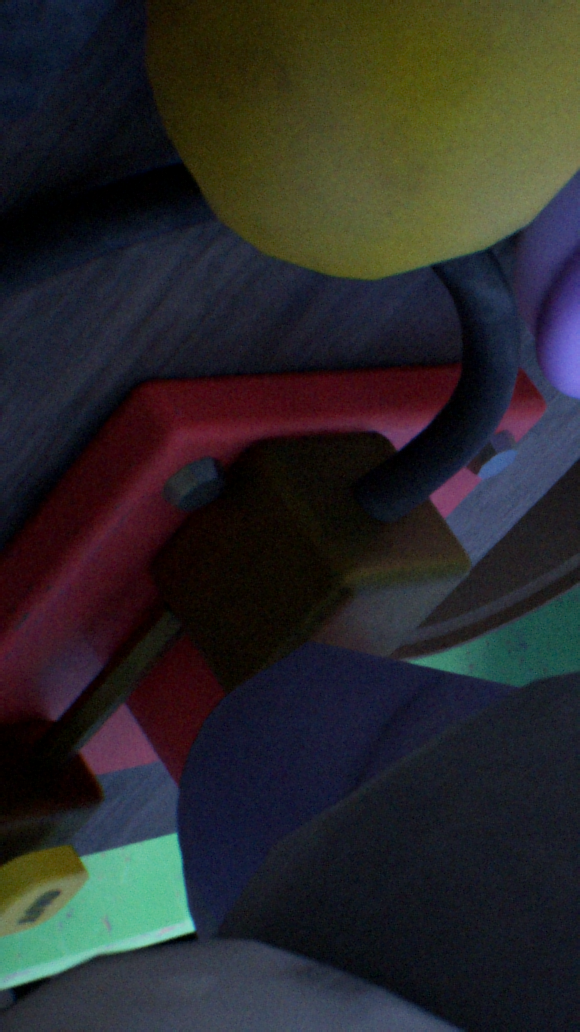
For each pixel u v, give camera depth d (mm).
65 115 294
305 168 255
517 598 1334
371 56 244
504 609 1332
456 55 244
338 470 374
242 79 251
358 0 241
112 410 362
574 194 362
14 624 379
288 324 371
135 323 345
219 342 364
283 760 108
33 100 168
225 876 110
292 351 380
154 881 1358
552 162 262
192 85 258
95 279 329
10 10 159
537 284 372
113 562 376
